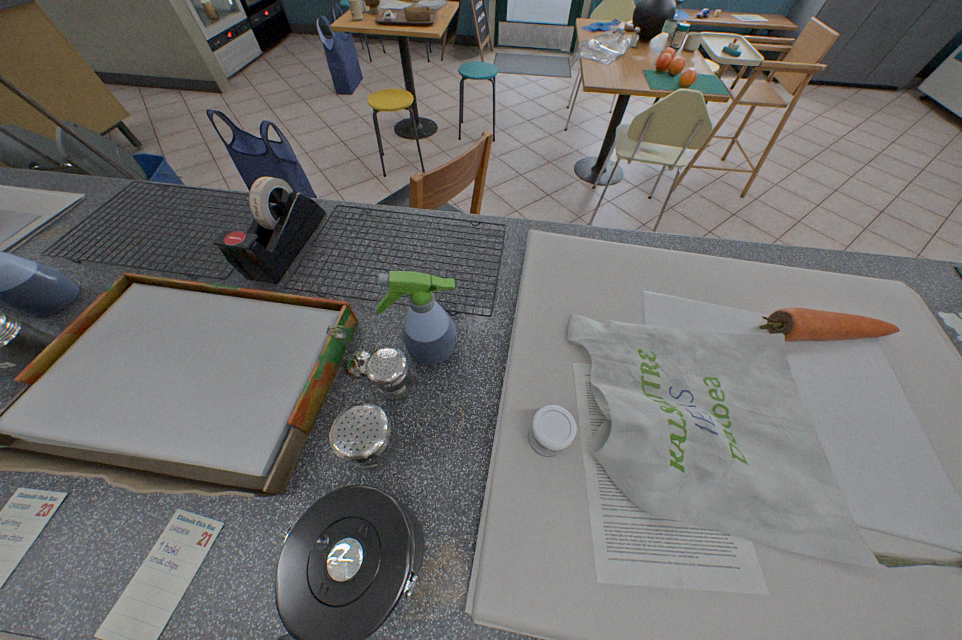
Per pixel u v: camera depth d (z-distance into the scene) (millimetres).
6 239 699
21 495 439
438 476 464
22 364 513
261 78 3258
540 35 3738
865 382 541
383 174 2344
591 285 648
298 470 465
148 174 1810
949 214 2243
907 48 3092
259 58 3546
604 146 2270
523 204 2208
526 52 3809
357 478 460
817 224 2152
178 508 436
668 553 404
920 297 662
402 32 1950
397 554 308
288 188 673
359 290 651
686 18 3179
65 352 510
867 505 438
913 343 586
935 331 602
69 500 438
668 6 1750
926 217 2217
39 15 1869
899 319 616
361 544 312
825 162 2585
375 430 402
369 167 2418
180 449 434
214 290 582
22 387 525
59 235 722
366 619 282
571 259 688
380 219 750
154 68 2952
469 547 418
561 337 579
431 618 379
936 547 414
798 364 557
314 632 277
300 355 515
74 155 1307
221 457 429
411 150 2562
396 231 751
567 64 3614
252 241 578
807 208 2246
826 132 2863
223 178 2308
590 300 627
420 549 385
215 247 692
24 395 470
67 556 405
